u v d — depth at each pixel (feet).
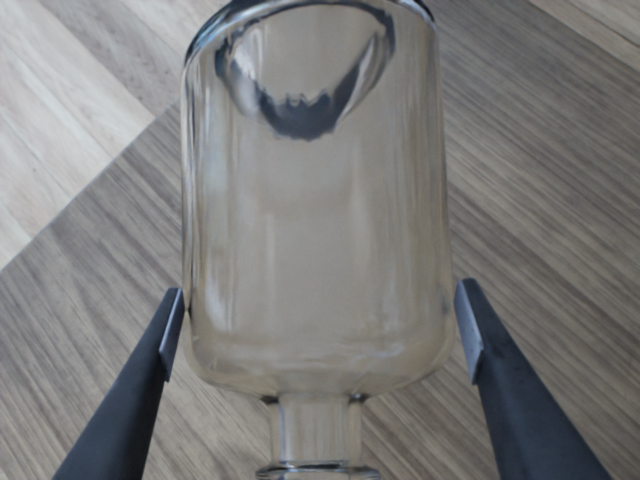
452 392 0.952
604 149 0.936
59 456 1.169
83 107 5.554
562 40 0.983
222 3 5.234
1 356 1.253
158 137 1.213
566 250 0.931
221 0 5.242
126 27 5.540
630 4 4.130
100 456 0.443
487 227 0.975
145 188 1.203
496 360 0.458
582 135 0.950
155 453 1.104
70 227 1.248
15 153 5.734
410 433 0.963
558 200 0.946
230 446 1.059
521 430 0.403
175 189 1.180
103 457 0.442
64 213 1.259
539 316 0.929
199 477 1.068
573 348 0.906
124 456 0.448
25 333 1.243
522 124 0.983
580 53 0.971
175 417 1.102
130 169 1.223
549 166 0.959
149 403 0.506
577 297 0.915
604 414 0.879
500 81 1.006
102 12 5.663
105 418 0.475
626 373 0.878
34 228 5.514
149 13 5.478
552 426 0.400
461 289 0.538
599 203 0.926
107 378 1.162
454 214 0.996
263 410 1.049
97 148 5.426
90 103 5.534
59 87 5.687
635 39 4.083
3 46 6.010
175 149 1.195
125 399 0.489
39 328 1.233
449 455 0.939
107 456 0.442
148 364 0.522
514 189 0.971
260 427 1.046
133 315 1.166
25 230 5.545
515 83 0.997
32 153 5.671
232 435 1.061
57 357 1.207
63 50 5.744
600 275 0.910
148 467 1.104
